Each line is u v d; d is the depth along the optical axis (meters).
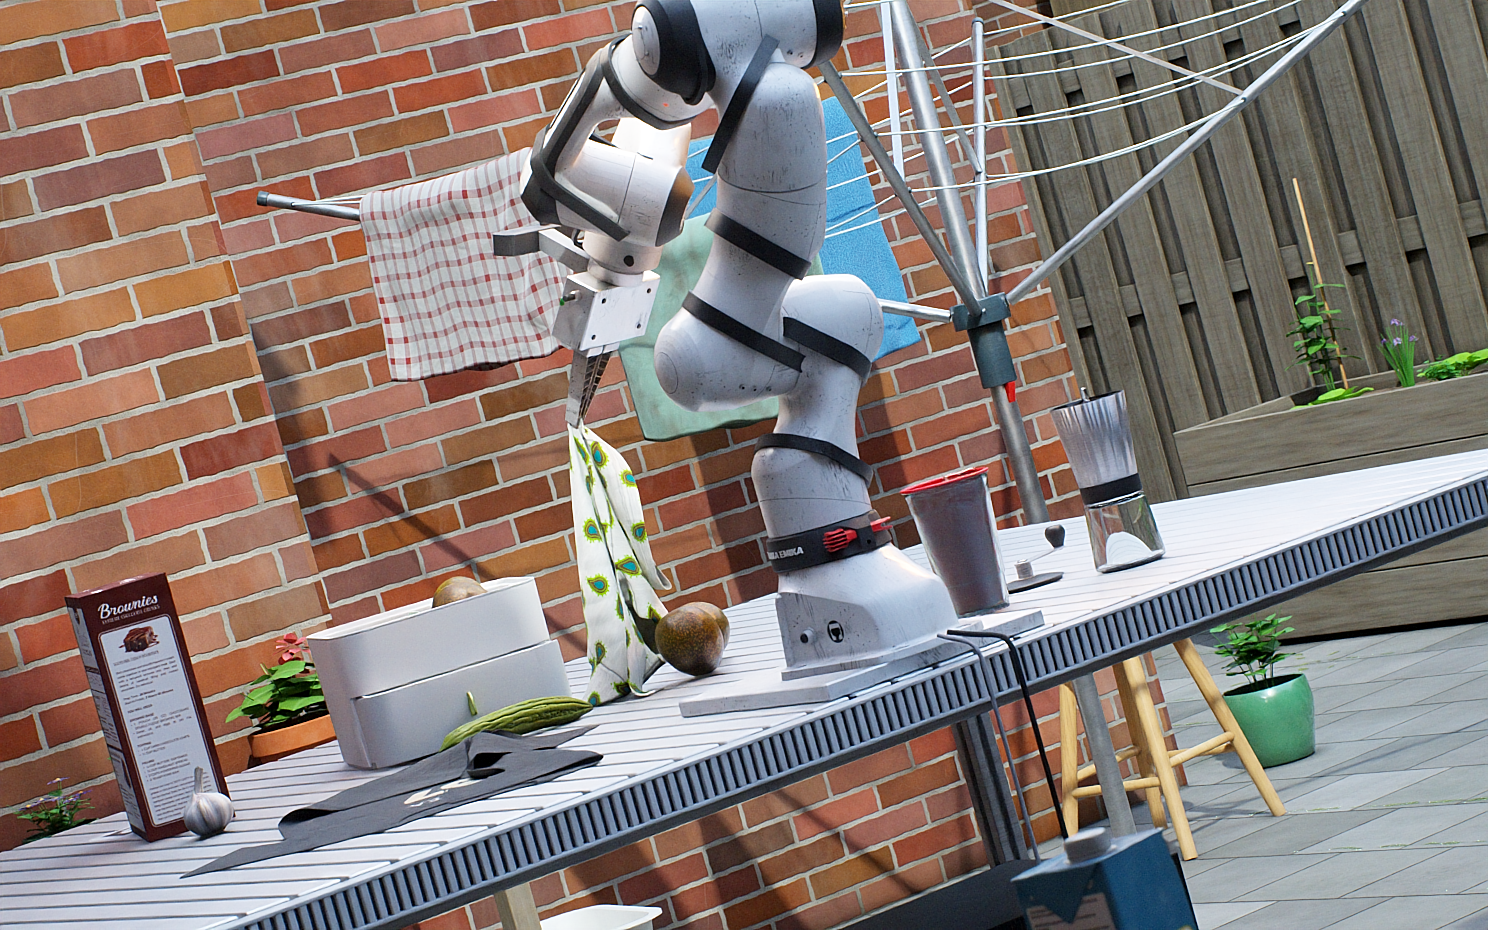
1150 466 11.575
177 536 5.784
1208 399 11.341
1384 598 10.073
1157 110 11.159
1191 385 11.337
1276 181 10.884
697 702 4.031
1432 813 7.411
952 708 3.861
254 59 7.516
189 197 5.860
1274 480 10.299
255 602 5.840
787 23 3.888
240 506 5.846
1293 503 4.538
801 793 8.001
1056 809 3.875
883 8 6.621
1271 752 8.466
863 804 8.081
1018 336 8.447
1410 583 9.981
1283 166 10.799
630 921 7.161
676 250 6.483
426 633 4.436
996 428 8.385
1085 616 3.984
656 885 7.786
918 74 6.735
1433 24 10.212
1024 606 4.225
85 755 5.664
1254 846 7.591
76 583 5.688
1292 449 10.213
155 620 4.325
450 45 7.758
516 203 6.333
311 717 5.774
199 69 7.450
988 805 5.443
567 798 3.648
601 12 7.961
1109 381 11.629
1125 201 6.699
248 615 5.832
